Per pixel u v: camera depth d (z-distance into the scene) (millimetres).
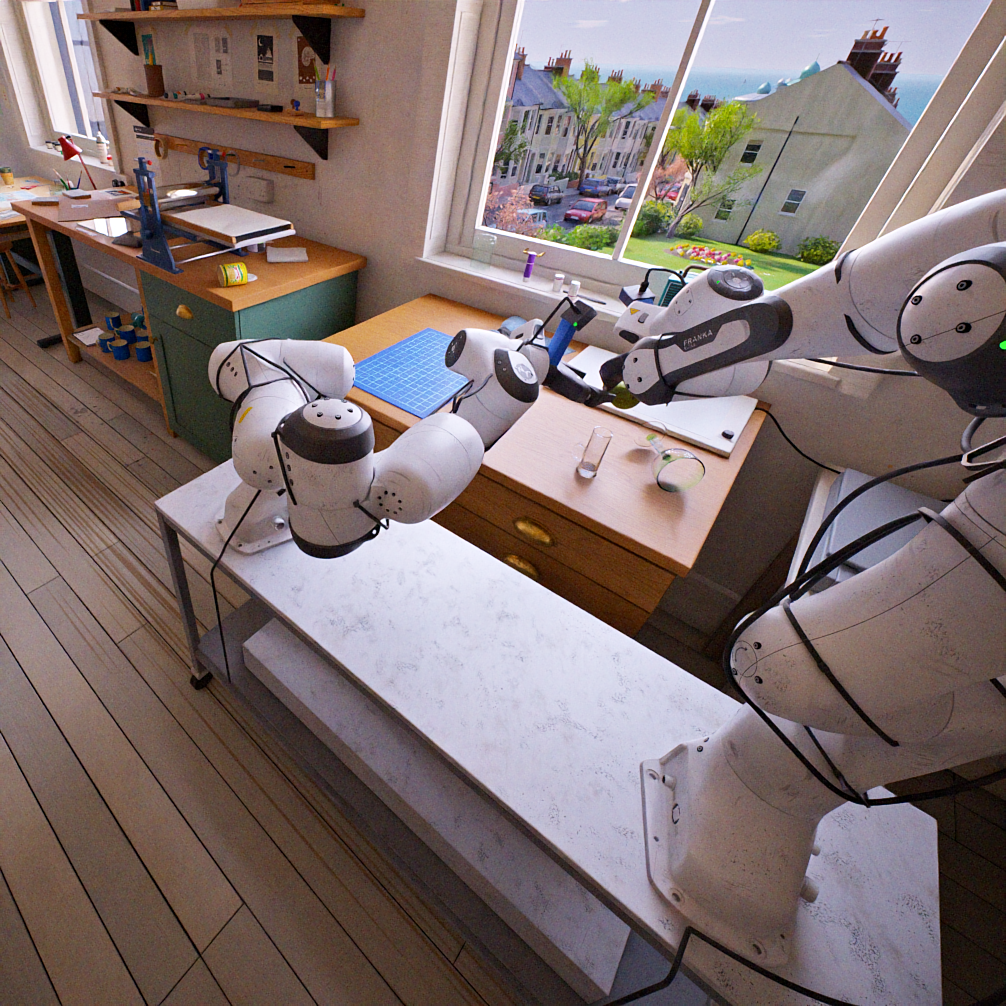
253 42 2037
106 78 2802
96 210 2526
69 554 1973
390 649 861
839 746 521
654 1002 918
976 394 365
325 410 591
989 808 1370
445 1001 1065
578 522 1025
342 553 668
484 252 1889
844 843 662
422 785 1092
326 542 650
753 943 578
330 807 1333
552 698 802
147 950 1113
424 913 1173
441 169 1761
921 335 379
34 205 2591
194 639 1423
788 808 559
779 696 466
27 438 2546
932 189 1126
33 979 1074
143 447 2514
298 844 1269
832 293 515
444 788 1089
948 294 363
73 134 3582
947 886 1236
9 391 2886
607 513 1014
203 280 1811
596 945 901
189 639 1419
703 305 726
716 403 1324
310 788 1366
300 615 909
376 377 1412
